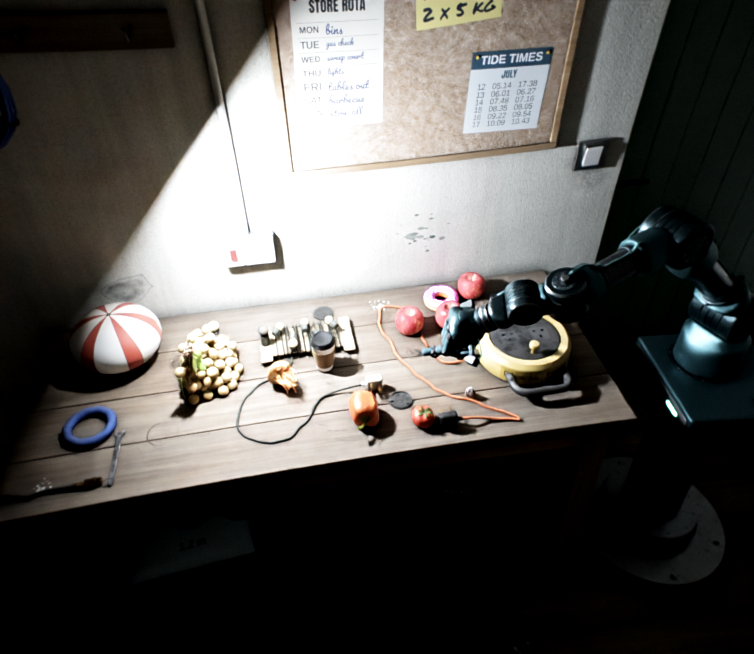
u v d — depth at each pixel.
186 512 1.579
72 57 1.474
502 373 1.707
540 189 1.894
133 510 1.599
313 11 1.476
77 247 1.771
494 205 1.902
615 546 2.266
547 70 1.656
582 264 1.332
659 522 2.227
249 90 1.572
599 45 1.652
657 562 2.227
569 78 1.692
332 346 1.712
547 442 1.726
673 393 1.768
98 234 1.756
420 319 1.836
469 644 2.087
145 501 1.523
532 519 2.144
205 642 2.118
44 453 1.606
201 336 1.751
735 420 1.702
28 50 1.437
